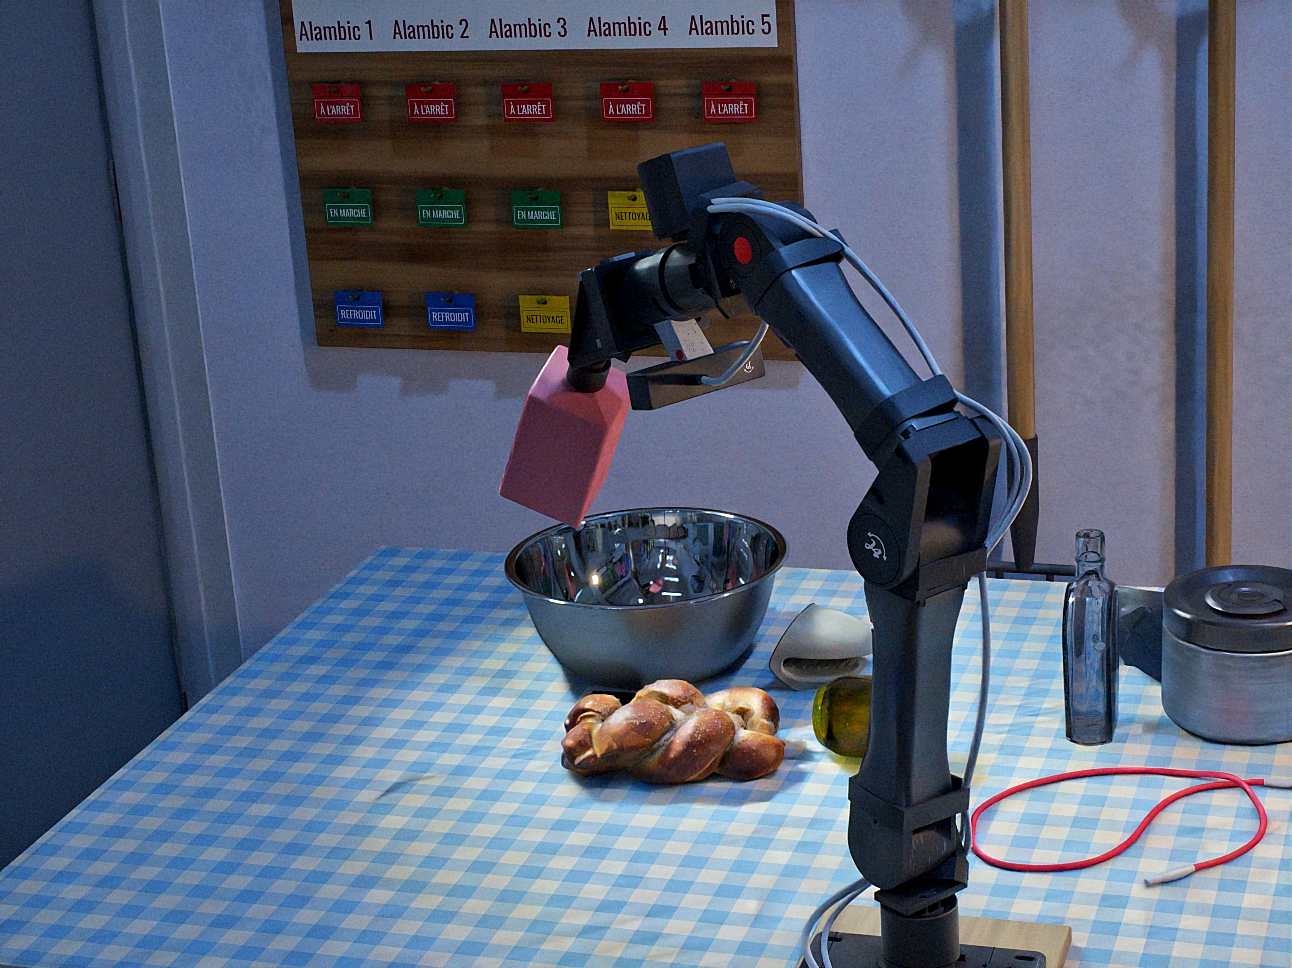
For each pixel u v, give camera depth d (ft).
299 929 7.177
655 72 10.510
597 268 6.693
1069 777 7.744
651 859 7.437
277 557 11.979
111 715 11.657
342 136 11.079
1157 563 10.556
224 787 8.104
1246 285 10.055
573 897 7.248
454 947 7.019
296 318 11.521
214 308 11.646
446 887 7.357
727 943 6.938
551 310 10.945
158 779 8.195
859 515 6.115
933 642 6.220
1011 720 8.185
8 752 10.695
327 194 11.118
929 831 6.457
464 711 8.546
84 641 11.379
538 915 7.161
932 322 10.534
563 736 8.300
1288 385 10.131
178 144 11.421
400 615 9.421
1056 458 10.551
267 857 7.616
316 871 7.508
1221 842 7.300
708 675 8.613
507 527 11.517
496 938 7.051
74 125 11.224
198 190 11.470
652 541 9.192
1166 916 6.917
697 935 6.991
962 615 9.054
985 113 10.172
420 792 7.972
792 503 11.013
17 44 10.701
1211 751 7.870
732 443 11.013
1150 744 7.947
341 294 11.259
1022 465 10.300
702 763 7.804
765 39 10.308
